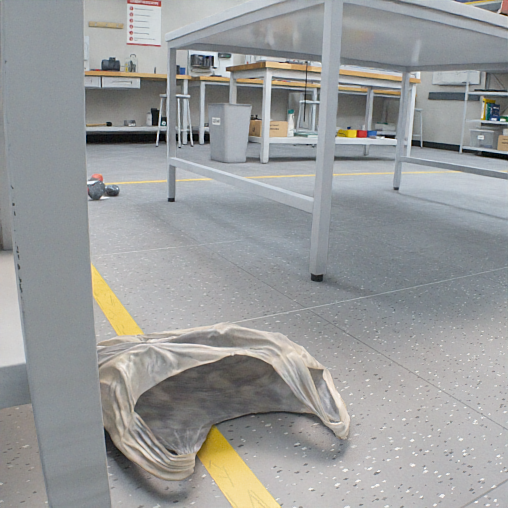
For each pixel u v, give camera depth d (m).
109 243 1.650
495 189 3.367
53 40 0.295
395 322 1.100
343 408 0.705
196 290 1.254
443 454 0.657
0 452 0.620
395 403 0.783
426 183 3.478
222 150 4.237
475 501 0.566
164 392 0.793
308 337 1.014
